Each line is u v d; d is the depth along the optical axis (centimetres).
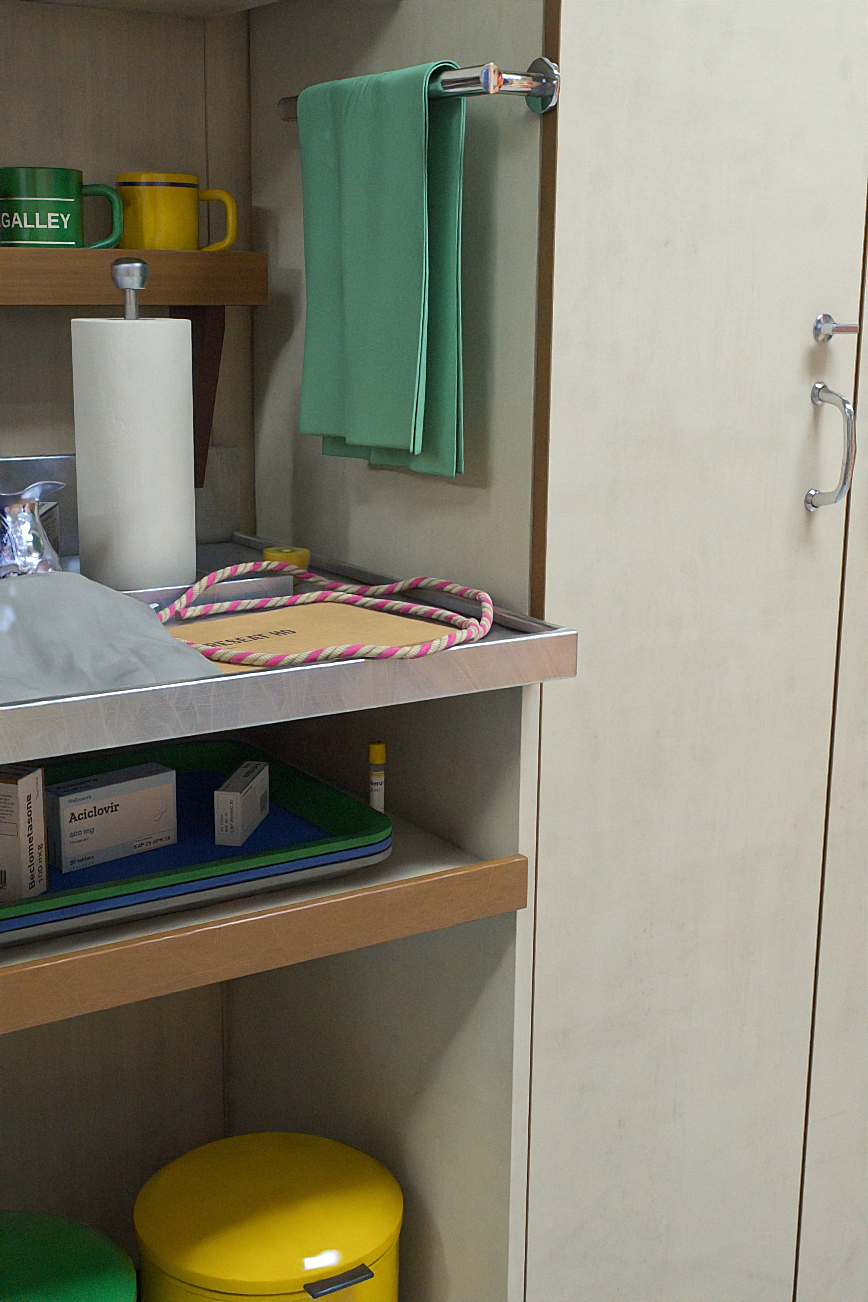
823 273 146.2
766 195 140.9
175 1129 187.8
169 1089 186.4
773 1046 162.5
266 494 174.7
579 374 133.7
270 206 167.0
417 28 141.8
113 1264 139.3
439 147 132.9
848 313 148.9
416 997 151.8
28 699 107.8
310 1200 147.4
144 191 155.3
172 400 139.3
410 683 120.4
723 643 148.3
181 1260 141.7
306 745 164.3
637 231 134.1
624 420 137.1
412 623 133.6
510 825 135.9
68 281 148.4
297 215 162.6
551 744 139.6
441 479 146.5
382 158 133.2
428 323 136.4
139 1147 185.7
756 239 141.2
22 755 105.1
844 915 164.5
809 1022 164.8
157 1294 144.9
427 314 133.2
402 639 127.8
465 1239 149.3
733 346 142.1
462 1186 148.7
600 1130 151.6
